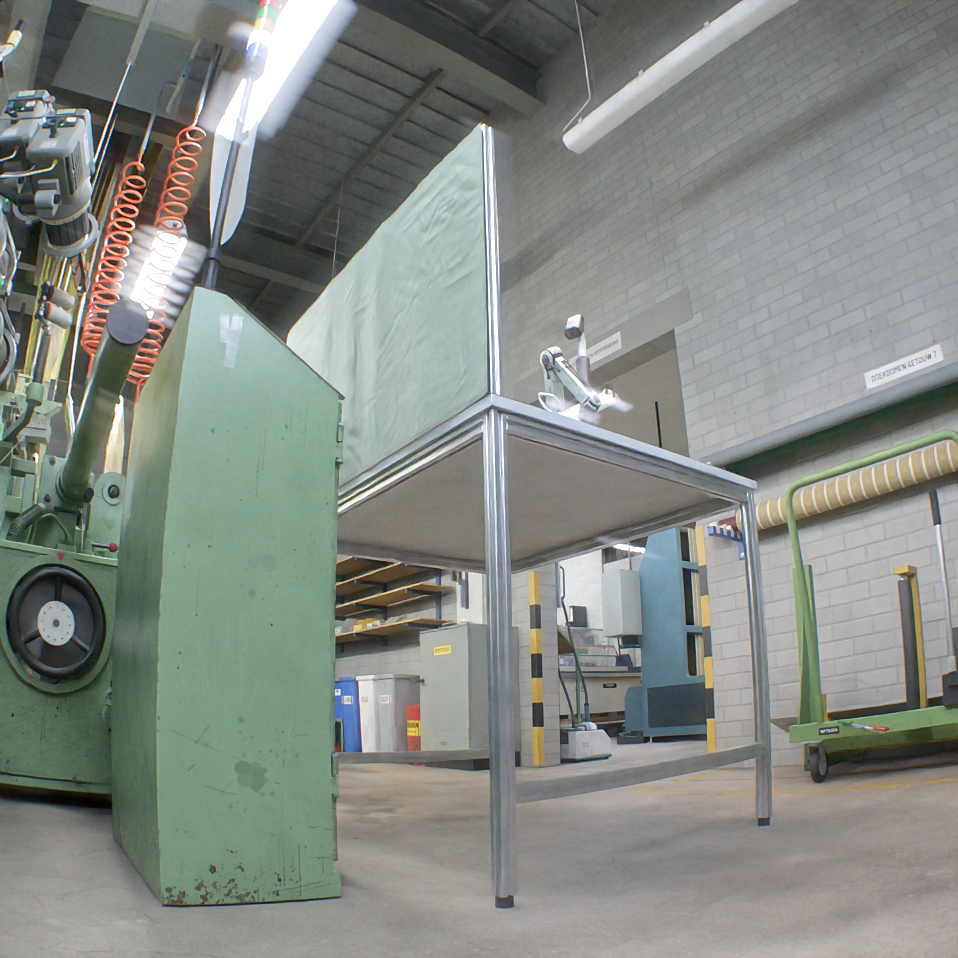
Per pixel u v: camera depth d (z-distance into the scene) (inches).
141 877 45.71
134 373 87.00
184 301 340.58
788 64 135.26
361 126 242.65
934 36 102.76
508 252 217.35
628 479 71.46
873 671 107.69
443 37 194.91
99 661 75.10
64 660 75.35
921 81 106.42
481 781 141.60
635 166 175.00
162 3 86.85
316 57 208.70
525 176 215.88
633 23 181.59
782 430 120.82
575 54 203.03
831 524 119.63
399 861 61.59
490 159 60.89
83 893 38.18
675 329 157.93
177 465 47.45
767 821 65.78
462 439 57.31
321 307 87.58
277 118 235.90
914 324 108.67
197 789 43.00
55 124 55.09
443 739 179.43
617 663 374.15
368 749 208.07
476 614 203.29
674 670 248.80
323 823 48.05
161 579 45.00
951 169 101.88
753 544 73.47
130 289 178.46
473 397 55.79
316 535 53.32
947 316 102.93
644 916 40.44
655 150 169.42
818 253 127.48
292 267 307.08
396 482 66.30
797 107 133.07
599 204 185.07
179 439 47.92
